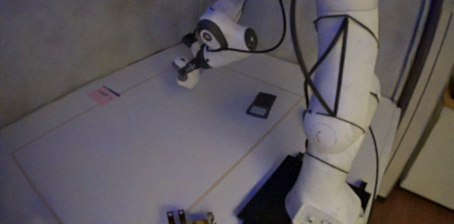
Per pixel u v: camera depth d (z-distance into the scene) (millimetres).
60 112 1074
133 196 762
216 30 752
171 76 1345
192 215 723
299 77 1385
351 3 396
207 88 1263
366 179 837
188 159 896
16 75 958
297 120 1088
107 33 1251
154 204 745
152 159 888
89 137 958
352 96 439
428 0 936
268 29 1520
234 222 710
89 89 1229
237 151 935
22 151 869
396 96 1212
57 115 1056
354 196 653
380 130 1050
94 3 1128
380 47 1189
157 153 912
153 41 1532
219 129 1027
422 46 1441
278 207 722
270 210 714
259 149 947
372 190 802
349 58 434
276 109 1146
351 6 398
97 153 894
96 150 905
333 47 443
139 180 812
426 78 1203
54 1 976
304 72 337
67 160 856
